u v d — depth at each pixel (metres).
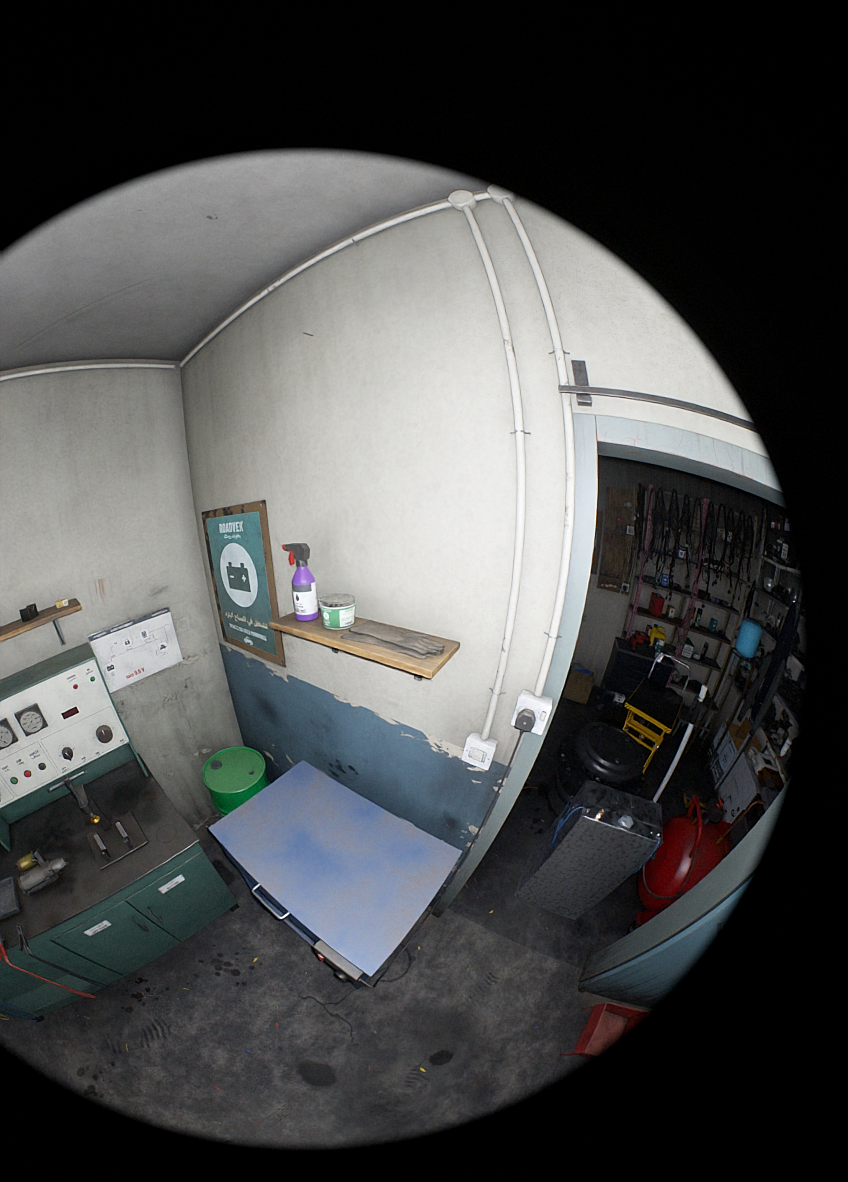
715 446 0.153
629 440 0.292
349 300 0.509
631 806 0.789
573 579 0.487
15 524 0.852
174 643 1.520
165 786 1.676
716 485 1.021
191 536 1.453
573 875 0.920
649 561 1.948
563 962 0.741
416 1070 0.485
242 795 1.585
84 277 0.328
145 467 1.179
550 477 0.446
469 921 1.164
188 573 1.498
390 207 0.239
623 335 0.183
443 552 0.687
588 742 1.451
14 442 0.728
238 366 0.863
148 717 1.518
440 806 0.979
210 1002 0.877
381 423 0.650
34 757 0.894
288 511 0.993
